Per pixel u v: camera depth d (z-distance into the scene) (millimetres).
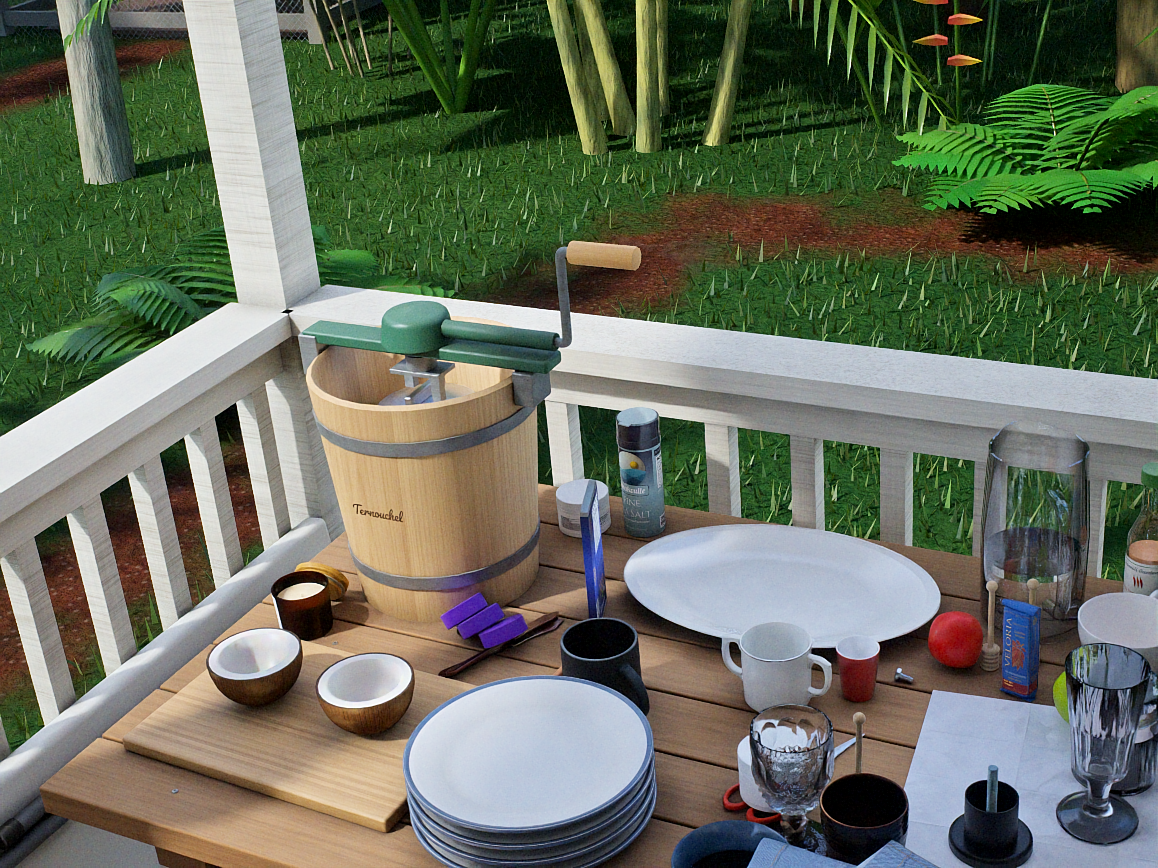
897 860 1452
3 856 2026
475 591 1995
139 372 2283
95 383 2261
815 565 2041
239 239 2443
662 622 1967
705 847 1547
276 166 2393
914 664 1847
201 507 2433
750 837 1546
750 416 2195
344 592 2055
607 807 1542
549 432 2366
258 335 2384
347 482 1953
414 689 1851
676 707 1810
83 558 2214
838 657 1776
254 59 2316
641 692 1738
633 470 2110
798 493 2215
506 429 1919
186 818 1705
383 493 1924
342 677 1804
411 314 1935
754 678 1765
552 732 1676
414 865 1610
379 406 1864
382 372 2100
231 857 1666
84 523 2181
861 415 2117
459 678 1896
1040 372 2043
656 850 1601
